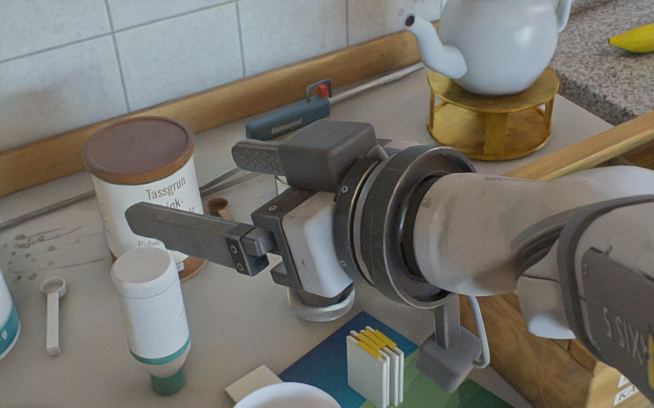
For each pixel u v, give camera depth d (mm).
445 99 929
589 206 257
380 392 652
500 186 318
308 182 374
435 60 873
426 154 342
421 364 403
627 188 281
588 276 231
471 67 894
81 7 878
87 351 733
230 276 806
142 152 742
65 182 947
